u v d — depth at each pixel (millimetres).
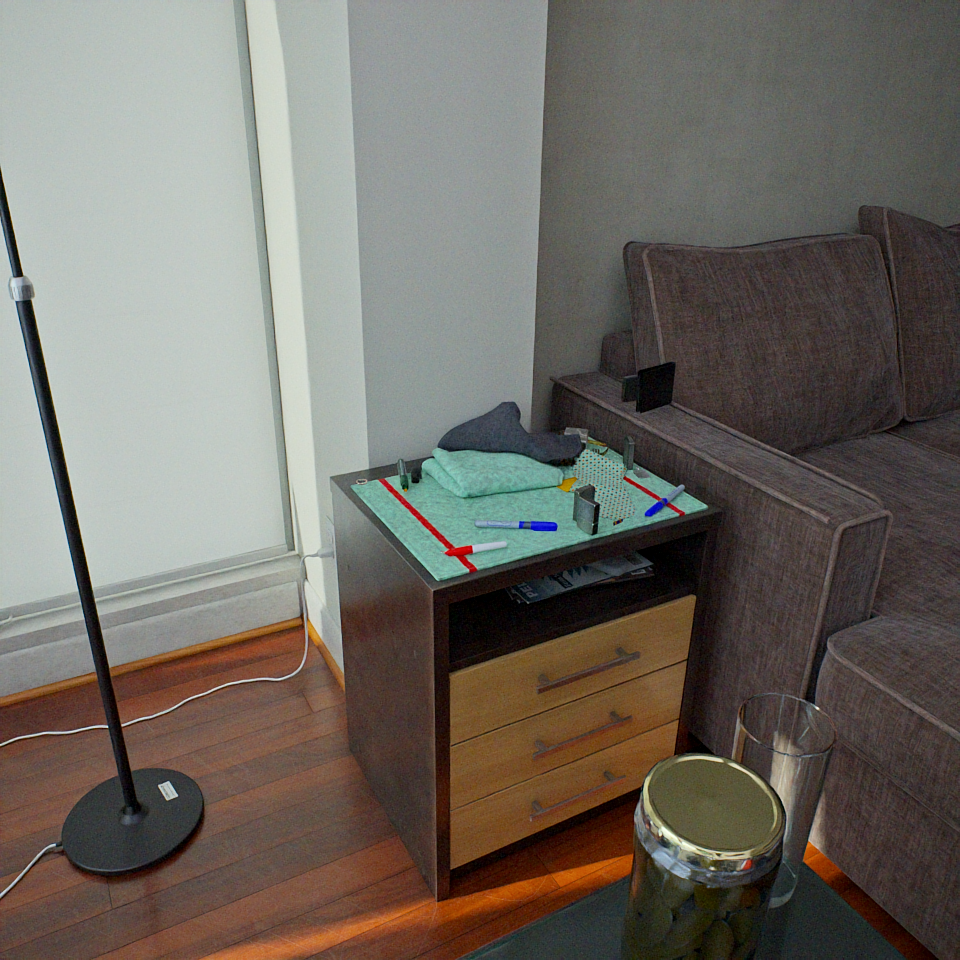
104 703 1544
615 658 1509
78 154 1726
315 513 2077
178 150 1810
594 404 1922
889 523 1450
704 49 1963
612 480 1575
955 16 2300
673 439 1697
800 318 2039
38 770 1802
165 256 1876
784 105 2135
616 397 1920
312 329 1811
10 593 1989
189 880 1561
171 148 1803
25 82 1640
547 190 1906
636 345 1983
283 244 1878
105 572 2079
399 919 1494
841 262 2162
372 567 1478
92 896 1527
